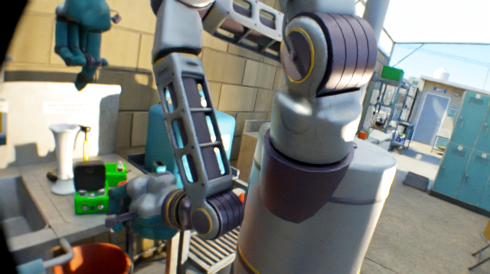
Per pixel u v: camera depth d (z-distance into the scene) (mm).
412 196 4185
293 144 457
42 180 771
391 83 4249
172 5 460
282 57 430
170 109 1072
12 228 707
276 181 503
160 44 441
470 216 3882
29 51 850
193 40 476
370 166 521
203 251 1123
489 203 3968
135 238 1577
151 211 505
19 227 729
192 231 1249
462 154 4109
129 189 516
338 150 469
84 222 658
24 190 736
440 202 4208
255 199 605
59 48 599
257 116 2253
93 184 713
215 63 1695
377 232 2798
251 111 2168
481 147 3957
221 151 503
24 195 747
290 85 443
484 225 3643
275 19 625
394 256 2420
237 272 673
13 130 752
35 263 474
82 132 975
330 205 526
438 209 3877
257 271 604
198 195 453
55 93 849
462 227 3411
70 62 602
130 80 1265
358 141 747
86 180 696
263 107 2288
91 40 613
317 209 525
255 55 1992
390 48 5028
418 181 4606
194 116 467
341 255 571
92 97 970
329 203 525
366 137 2812
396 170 5564
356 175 516
